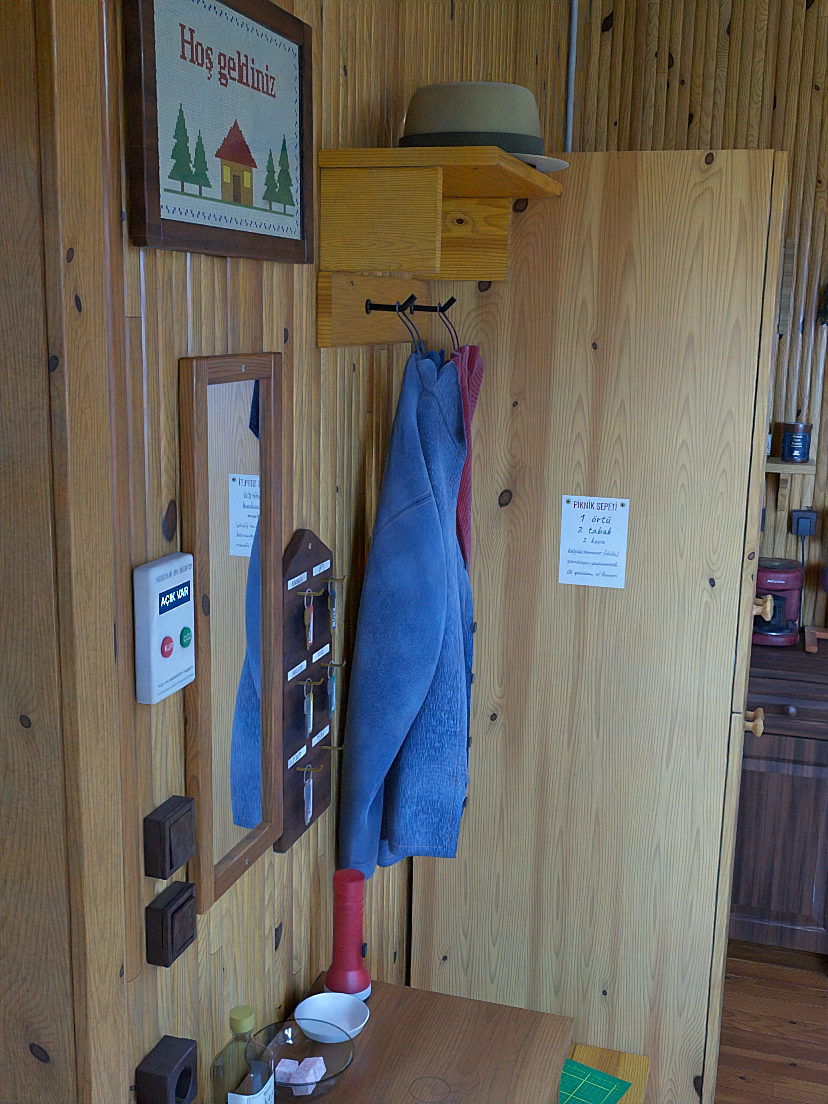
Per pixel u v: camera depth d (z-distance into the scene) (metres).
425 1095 1.499
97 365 1.066
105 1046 1.175
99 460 1.081
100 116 1.075
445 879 2.213
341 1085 1.515
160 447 1.228
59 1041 1.152
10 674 1.090
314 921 1.782
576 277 1.943
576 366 1.969
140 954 1.270
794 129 3.286
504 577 2.072
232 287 1.356
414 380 1.692
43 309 1.013
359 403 1.794
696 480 1.947
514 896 2.179
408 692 1.716
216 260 1.316
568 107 3.132
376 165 1.539
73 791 1.098
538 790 2.127
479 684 2.122
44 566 1.058
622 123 3.412
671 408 1.937
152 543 1.227
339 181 1.567
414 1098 1.493
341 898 1.662
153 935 1.275
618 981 2.150
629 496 1.983
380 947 2.123
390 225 1.558
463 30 2.170
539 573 2.053
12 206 1.001
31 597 1.068
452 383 1.691
